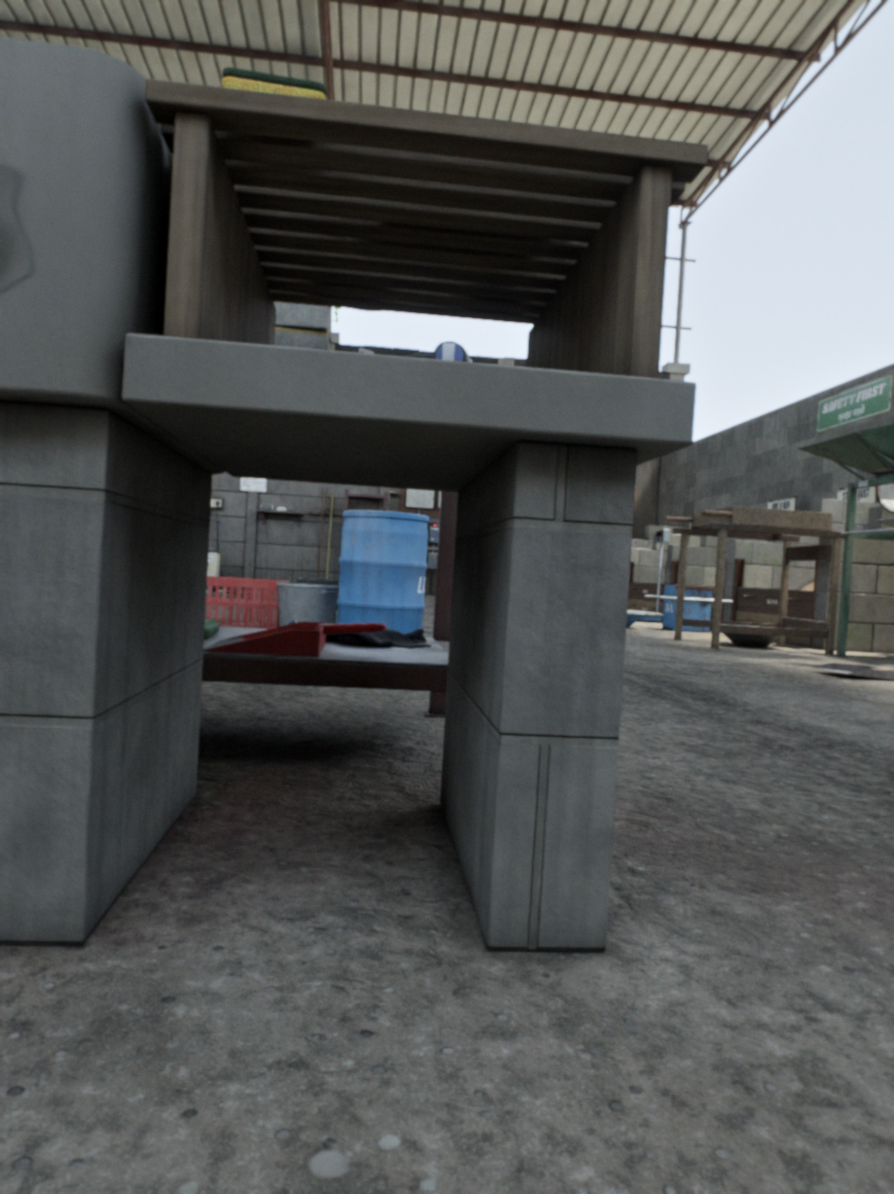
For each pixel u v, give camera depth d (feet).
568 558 2.632
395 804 4.259
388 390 2.428
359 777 4.767
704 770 5.480
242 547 32.817
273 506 32.866
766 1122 1.870
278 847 3.507
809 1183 1.682
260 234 3.288
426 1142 1.740
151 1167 1.620
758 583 23.062
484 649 3.062
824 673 12.850
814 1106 1.938
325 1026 2.159
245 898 2.954
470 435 2.591
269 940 2.635
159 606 3.227
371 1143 1.727
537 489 2.615
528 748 2.637
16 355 2.317
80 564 2.477
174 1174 1.606
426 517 12.093
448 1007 2.291
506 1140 1.761
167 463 3.225
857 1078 2.061
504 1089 1.937
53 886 2.495
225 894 2.978
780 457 32.153
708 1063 2.091
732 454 36.462
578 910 2.669
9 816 2.476
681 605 18.898
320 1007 2.251
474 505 3.589
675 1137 1.801
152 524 3.053
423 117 2.448
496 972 2.511
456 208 3.003
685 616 22.606
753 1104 1.933
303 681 4.895
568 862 2.661
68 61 2.308
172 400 2.365
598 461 2.633
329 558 33.174
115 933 2.618
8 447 2.446
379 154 2.615
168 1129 1.732
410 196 2.877
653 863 3.583
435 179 2.742
